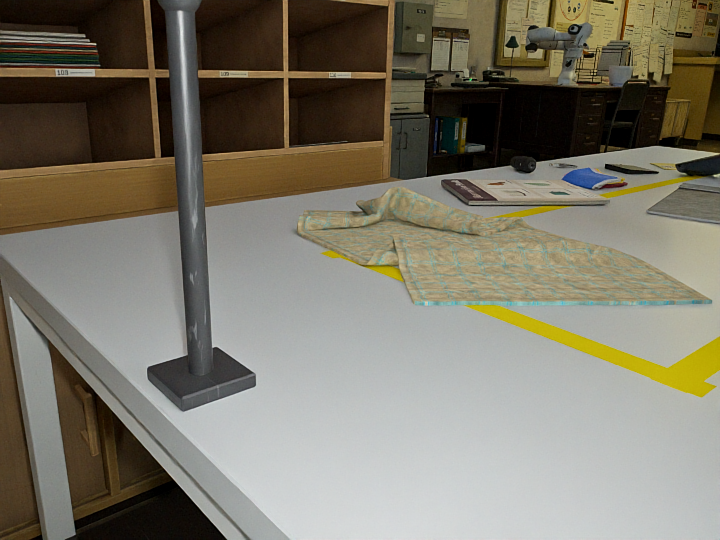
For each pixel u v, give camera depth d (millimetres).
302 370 500
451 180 1254
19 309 834
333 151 1478
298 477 372
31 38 1095
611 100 5324
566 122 5108
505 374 503
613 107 5897
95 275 699
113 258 758
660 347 560
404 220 941
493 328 590
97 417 1257
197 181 421
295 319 597
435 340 561
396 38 5067
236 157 1317
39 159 1413
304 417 435
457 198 1149
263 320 593
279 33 1323
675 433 429
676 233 949
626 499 362
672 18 7857
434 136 5226
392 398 462
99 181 1147
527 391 478
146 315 596
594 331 590
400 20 4998
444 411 447
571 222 998
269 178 1382
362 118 1616
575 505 355
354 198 1124
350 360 519
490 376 499
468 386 483
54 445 914
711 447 414
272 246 825
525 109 5377
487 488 368
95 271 712
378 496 358
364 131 1619
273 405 449
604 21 6949
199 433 413
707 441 420
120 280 686
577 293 675
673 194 1216
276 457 390
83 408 1226
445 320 605
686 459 400
